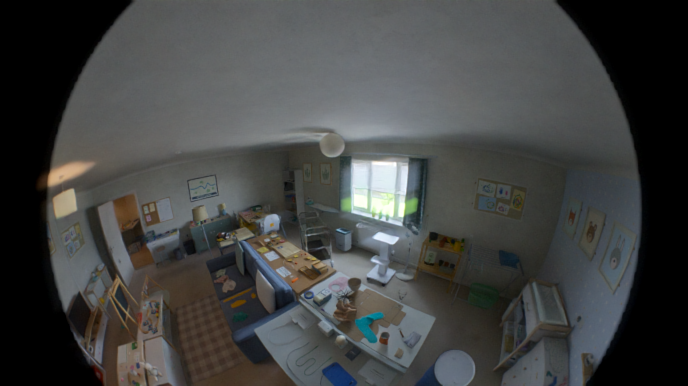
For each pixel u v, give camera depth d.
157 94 0.275
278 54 0.361
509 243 1.871
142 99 0.231
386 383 0.761
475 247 2.195
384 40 0.310
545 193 1.304
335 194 4.325
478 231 2.250
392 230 3.329
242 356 1.353
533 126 0.550
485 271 2.222
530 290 1.041
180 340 1.174
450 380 0.680
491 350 1.154
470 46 0.227
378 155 3.246
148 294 1.570
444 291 2.489
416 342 1.080
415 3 0.144
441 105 0.799
